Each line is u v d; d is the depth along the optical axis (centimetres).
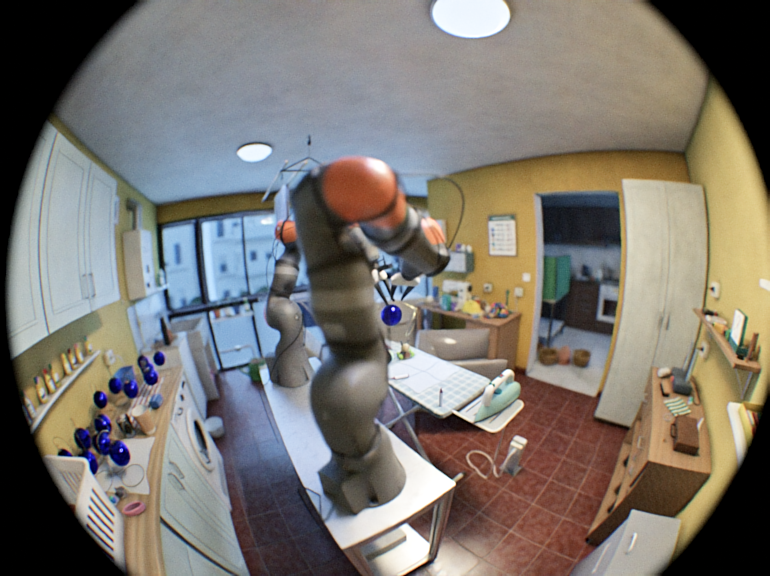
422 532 94.2
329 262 43.2
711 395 33.6
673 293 90.4
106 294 63.4
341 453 48.4
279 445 168.8
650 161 103.8
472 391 104.3
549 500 94.7
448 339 220.3
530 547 65.8
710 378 40.1
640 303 116.1
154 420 63.8
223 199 267.6
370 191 38.5
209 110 84.4
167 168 129.1
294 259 118.7
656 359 103.3
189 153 123.5
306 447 74.5
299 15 41.3
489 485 122.9
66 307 27.9
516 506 99.4
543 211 395.8
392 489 53.6
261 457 150.9
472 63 78.3
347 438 45.2
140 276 132.9
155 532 16.8
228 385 255.8
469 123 150.1
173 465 55.7
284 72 76.2
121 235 113.0
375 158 233.3
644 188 96.8
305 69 78.1
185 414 100.4
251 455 150.7
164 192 176.4
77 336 46.4
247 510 96.6
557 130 133.8
